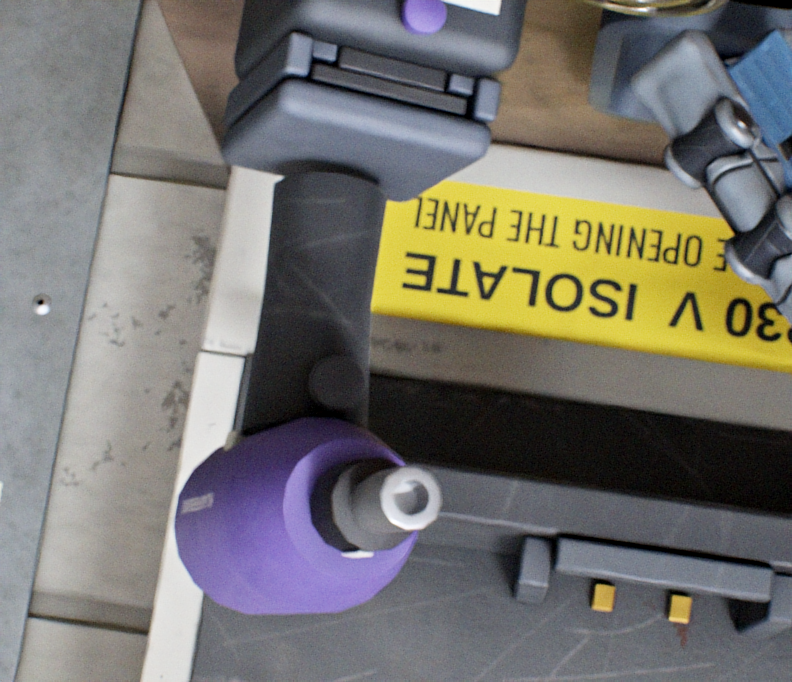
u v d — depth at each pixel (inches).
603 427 34.91
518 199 35.78
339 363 25.94
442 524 31.46
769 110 26.02
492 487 30.77
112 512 41.08
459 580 34.54
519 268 35.56
